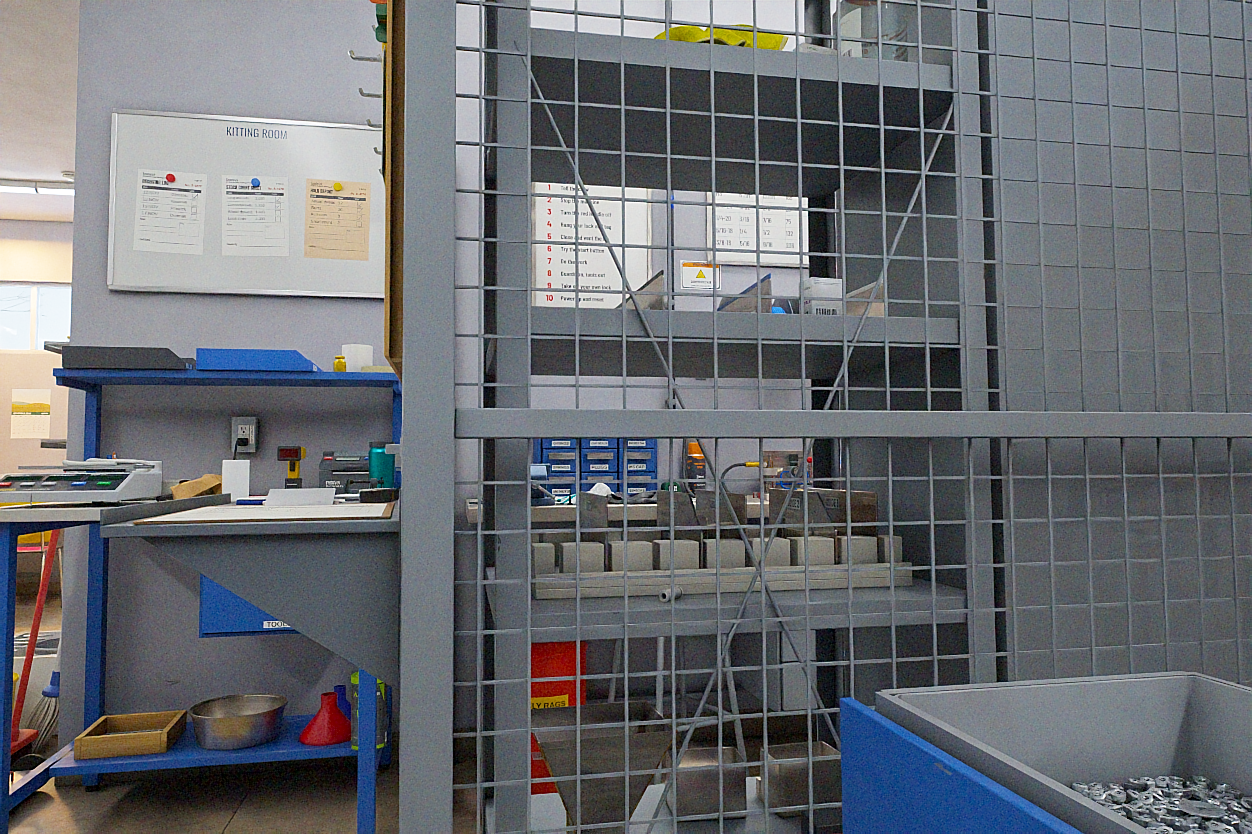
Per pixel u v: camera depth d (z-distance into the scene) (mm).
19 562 6986
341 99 3097
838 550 1165
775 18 3446
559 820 1280
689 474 3204
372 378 2773
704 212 3342
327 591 847
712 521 1286
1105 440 1102
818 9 1558
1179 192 1144
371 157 3087
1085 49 1128
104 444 2883
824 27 1548
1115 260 1040
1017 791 546
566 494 2971
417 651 836
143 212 2927
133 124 2937
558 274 3211
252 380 2763
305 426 3011
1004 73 1102
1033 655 1065
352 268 3052
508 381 957
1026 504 1075
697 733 3219
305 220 3029
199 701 2897
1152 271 1049
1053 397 1090
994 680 1053
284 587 839
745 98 1111
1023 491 1075
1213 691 760
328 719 2640
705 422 916
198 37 3013
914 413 964
